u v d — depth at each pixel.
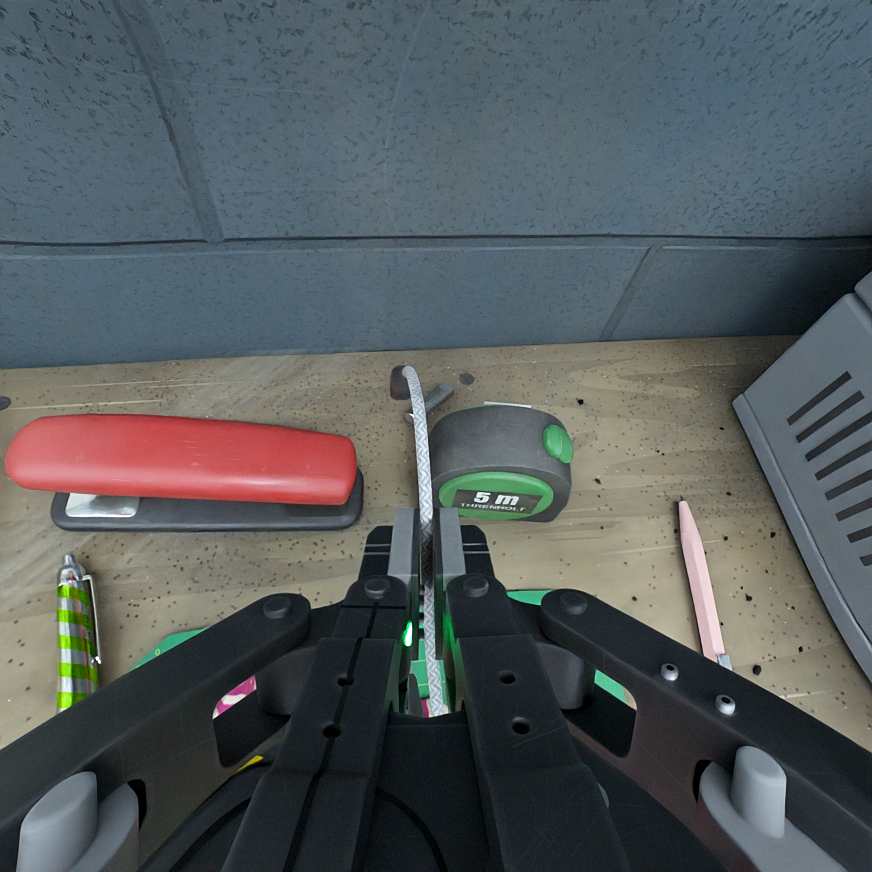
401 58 0.187
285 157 0.214
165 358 0.311
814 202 0.273
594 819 0.054
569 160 0.234
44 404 0.285
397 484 0.284
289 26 0.174
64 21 0.172
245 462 0.225
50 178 0.208
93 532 0.254
